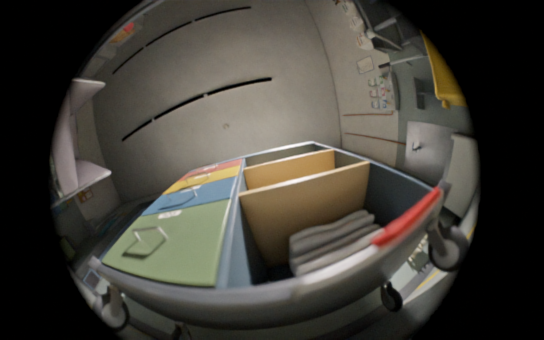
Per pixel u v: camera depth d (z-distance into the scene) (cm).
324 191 41.1
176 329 20.3
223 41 142.9
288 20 129.4
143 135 188.3
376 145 148.0
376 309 23.3
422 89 46.3
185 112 188.7
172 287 12.3
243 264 24.2
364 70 110.6
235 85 178.1
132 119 169.1
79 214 86.7
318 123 222.0
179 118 191.0
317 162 64.7
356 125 179.5
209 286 13.6
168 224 28.8
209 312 11.3
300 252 31.2
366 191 43.9
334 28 105.1
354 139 196.6
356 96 152.4
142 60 120.7
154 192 239.0
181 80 163.0
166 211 36.7
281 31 142.1
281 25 135.3
